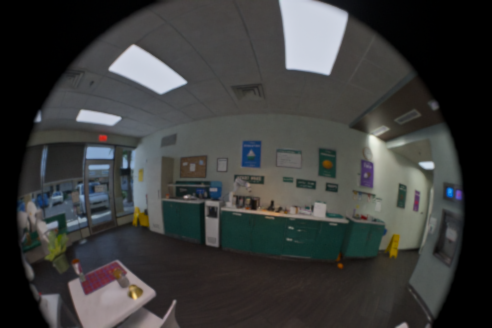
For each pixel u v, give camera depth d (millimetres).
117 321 345
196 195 3356
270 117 2586
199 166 3204
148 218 3466
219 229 2901
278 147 2686
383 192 2124
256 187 2967
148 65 770
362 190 2318
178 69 1059
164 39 439
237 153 2933
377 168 2083
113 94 1016
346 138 2211
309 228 2271
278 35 520
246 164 2920
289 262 2429
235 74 1318
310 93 1510
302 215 2300
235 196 2960
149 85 1211
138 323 578
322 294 1507
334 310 1167
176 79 1263
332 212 2600
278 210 2554
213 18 299
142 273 1706
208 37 578
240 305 1432
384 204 2157
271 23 359
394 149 1656
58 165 1013
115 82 773
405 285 919
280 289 1717
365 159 2157
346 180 2405
